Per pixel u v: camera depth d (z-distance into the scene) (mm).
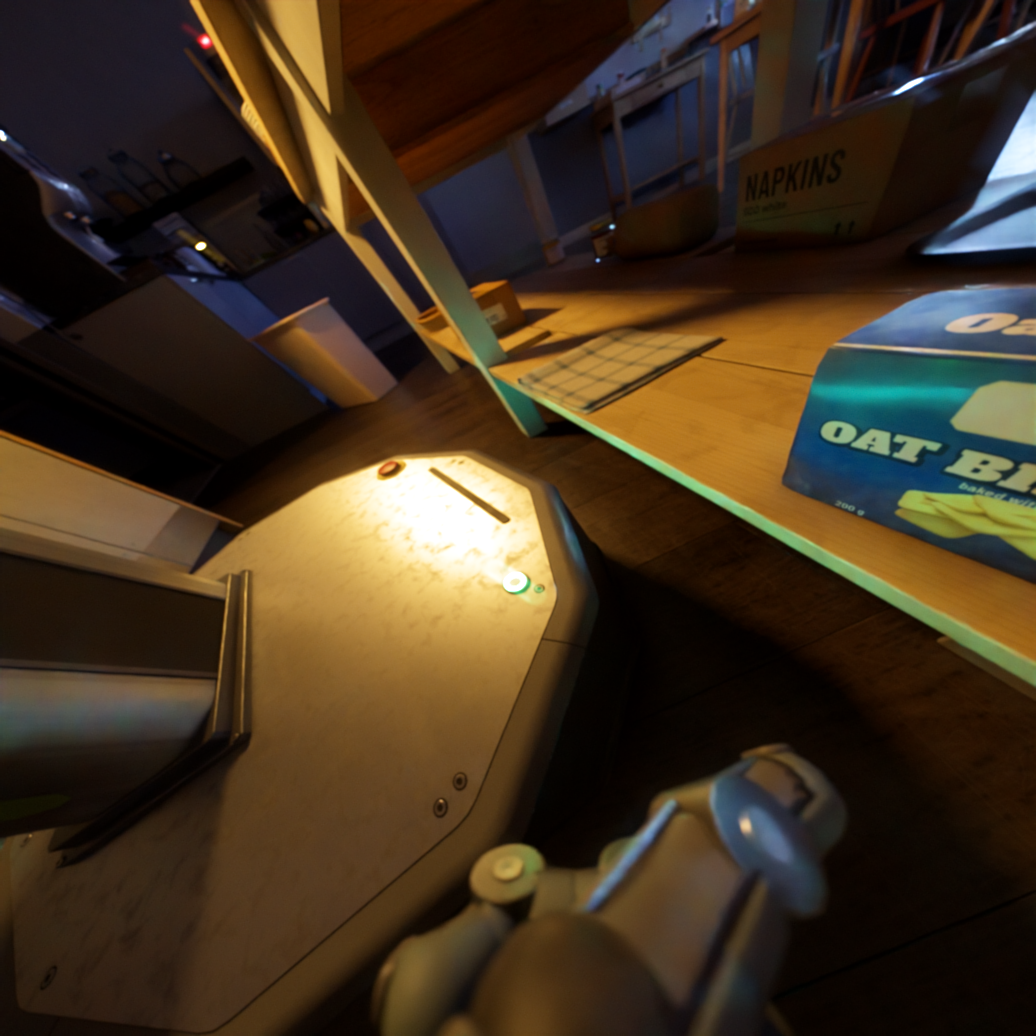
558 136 2627
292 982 136
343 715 214
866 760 272
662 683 363
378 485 436
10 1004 168
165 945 161
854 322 333
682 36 2453
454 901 141
